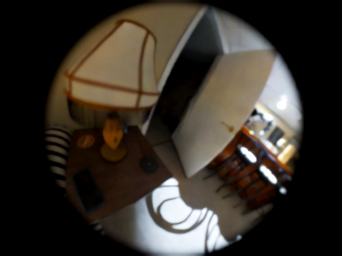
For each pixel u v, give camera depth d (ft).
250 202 2.318
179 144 4.454
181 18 0.743
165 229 1.113
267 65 0.894
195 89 6.558
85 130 0.922
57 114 0.522
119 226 0.774
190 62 6.441
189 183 2.966
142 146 1.407
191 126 3.872
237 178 3.286
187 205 2.020
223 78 2.491
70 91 0.182
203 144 2.915
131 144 1.311
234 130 1.916
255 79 1.333
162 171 1.146
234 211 1.926
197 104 3.801
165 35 0.974
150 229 1.008
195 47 3.755
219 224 1.389
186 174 3.258
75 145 0.633
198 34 2.386
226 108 2.291
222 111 2.428
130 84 0.349
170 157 3.948
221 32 1.372
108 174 0.691
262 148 1.597
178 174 3.206
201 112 3.427
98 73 0.226
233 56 1.963
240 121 1.782
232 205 2.249
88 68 0.191
